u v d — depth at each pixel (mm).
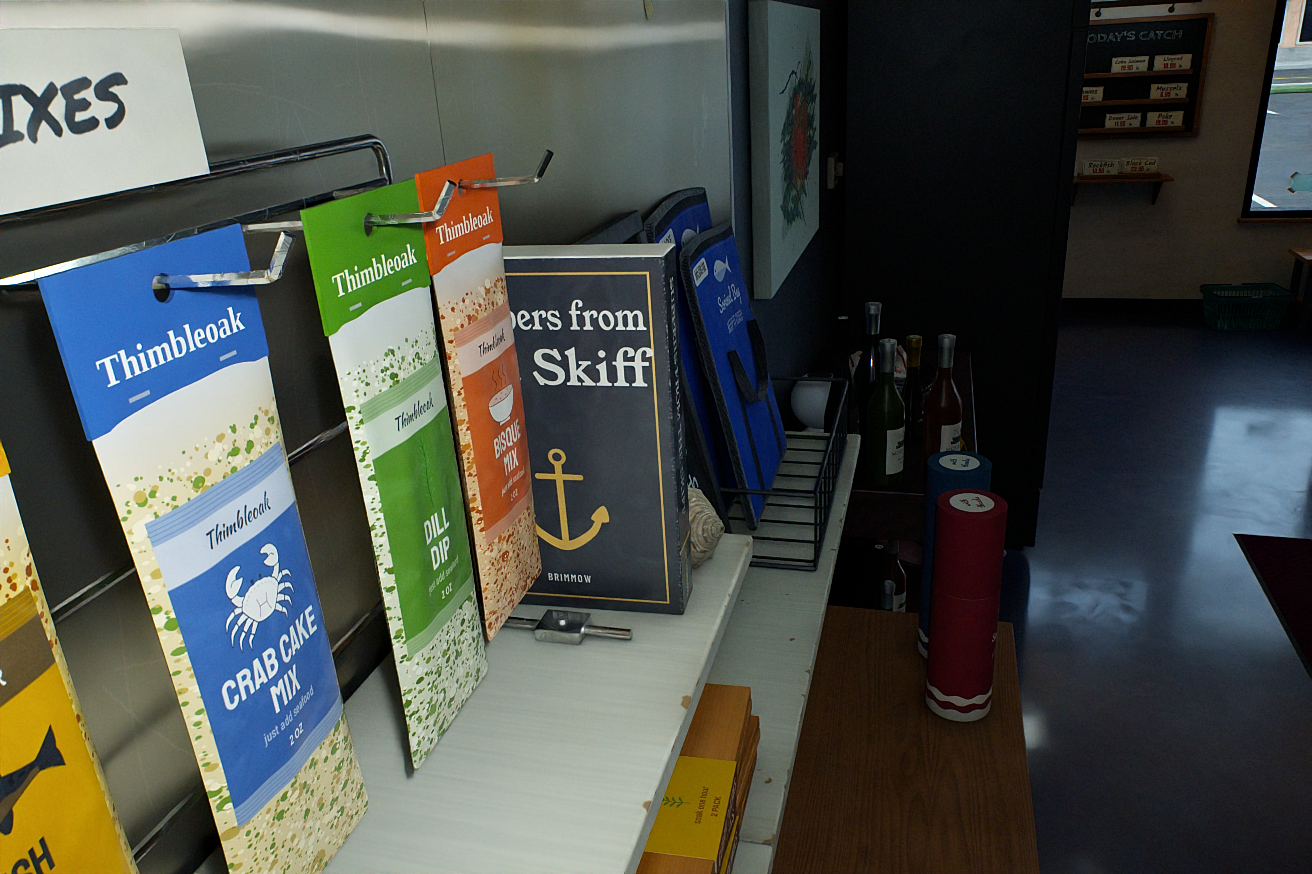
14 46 310
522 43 766
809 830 1225
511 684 568
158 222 417
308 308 520
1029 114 2961
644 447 584
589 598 635
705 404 1206
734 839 751
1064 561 3529
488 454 491
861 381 2058
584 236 921
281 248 269
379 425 378
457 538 440
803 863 1176
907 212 3164
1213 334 5899
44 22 359
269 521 329
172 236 380
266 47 477
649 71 1098
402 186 394
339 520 557
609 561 620
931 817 1233
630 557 616
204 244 302
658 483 591
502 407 503
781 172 1830
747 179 1700
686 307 1167
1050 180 3015
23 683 248
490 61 713
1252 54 5704
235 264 316
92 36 338
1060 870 2249
